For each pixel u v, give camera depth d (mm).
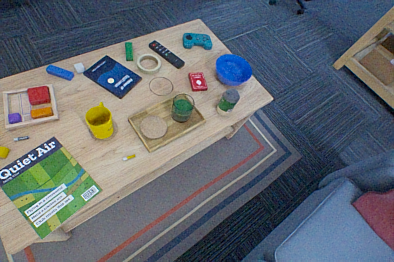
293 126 1619
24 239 644
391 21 1600
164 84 991
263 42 1987
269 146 1498
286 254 806
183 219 1185
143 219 1148
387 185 918
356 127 1738
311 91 1822
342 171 1139
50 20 1627
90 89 907
